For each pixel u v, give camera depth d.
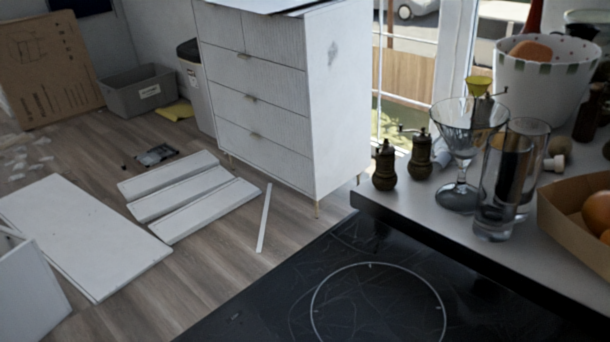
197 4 2.084
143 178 2.560
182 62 2.803
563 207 0.698
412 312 0.589
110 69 3.948
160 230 2.143
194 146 2.919
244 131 2.270
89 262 2.018
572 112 0.918
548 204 0.641
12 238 1.647
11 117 3.537
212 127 2.932
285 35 1.724
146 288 1.877
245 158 2.385
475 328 0.561
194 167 2.621
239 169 2.632
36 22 3.131
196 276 1.914
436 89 2.124
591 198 0.646
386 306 0.601
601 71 1.038
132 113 3.371
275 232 2.121
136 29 3.825
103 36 3.809
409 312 0.590
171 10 3.231
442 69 2.054
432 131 2.247
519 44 0.952
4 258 1.508
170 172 2.593
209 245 2.078
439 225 0.710
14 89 3.171
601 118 0.915
